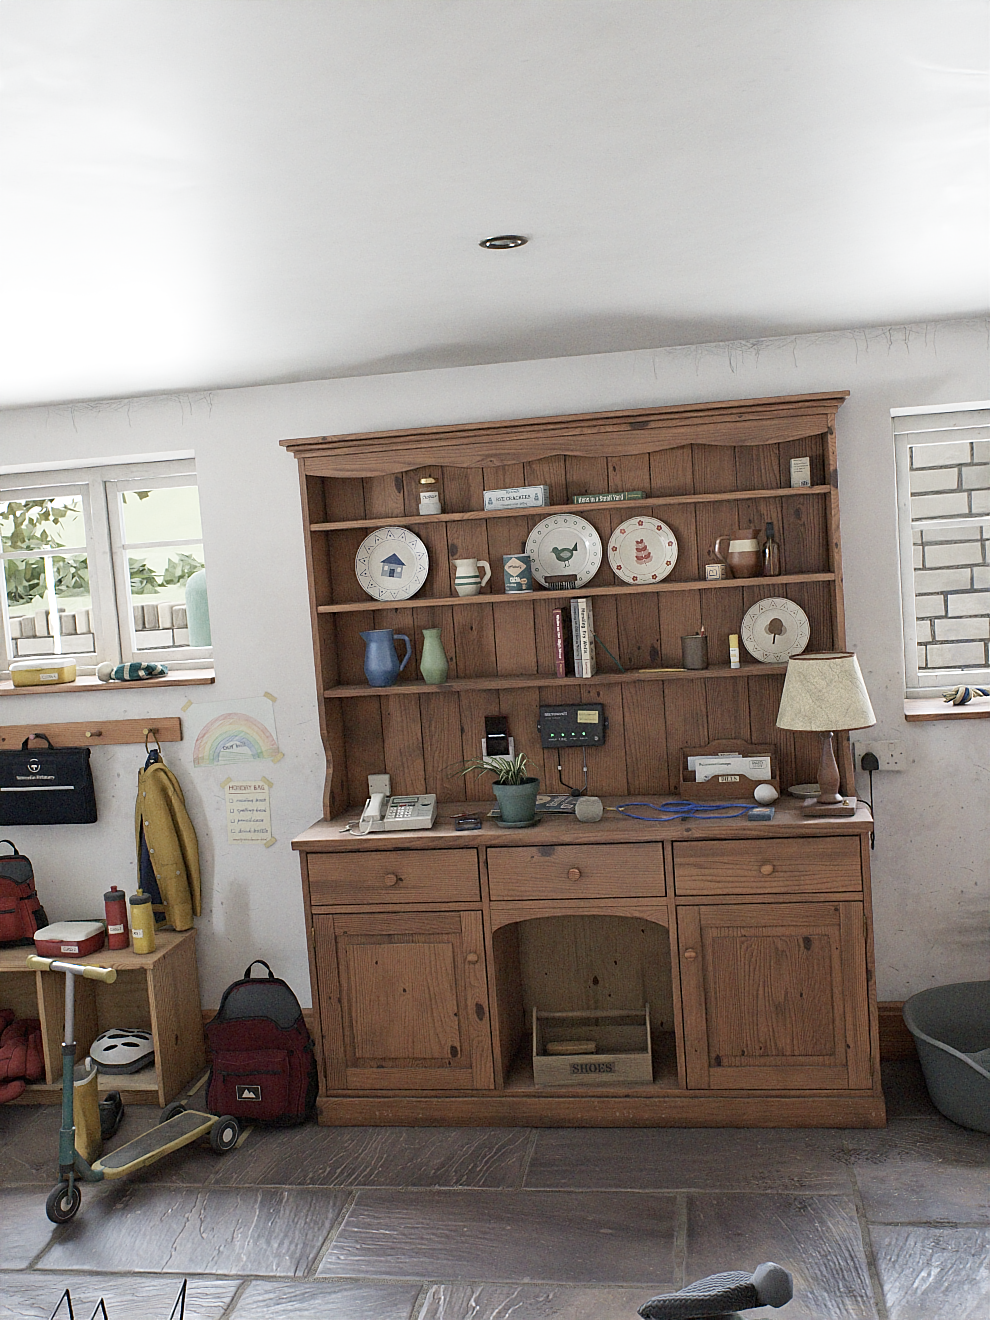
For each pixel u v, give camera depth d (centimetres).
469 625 410.6
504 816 374.7
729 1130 364.7
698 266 279.2
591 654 392.5
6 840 433.6
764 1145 354.2
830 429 370.1
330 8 134.9
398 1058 381.7
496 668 410.5
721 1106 365.5
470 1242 315.5
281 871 432.2
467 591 396.3
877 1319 274.0
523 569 392.8
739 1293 206.6
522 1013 417.4
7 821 439.4
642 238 249.2
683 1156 351.5
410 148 183.5
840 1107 360.1
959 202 238.5
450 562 409.7
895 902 400.9
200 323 303.7
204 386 409.9
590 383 401.3
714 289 307.2
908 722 395.3
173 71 148.9
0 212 200.7
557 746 406.1
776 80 166.3
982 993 393.6
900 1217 312.9
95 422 428.3
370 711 418.4
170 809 431.0
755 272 290.3
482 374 406.4
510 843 369.6
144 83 151.9
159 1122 380.4
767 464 391.4
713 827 356.9
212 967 439.4
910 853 398.8
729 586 379.2
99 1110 394.4
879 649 394.7
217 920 437.5
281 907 433.4
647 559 397.9
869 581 393.3
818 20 147.5
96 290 260.6
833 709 350.7
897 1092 381.0
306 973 434.1
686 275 288.1
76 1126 370.6
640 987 412.6
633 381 399.1
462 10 137.8
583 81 161.7
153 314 289.1
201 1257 317.5
